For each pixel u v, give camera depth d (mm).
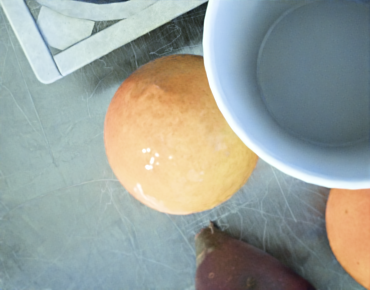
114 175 404
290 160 303
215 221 397
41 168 408
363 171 304
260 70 390
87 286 399
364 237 336
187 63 358
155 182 347
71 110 410
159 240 398
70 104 410
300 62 389
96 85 410
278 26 392
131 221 400
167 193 348
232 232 395
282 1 376
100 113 408
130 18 365
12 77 414
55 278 401
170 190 347
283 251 392
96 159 406
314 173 287
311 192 394
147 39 410
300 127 386
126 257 399
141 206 401
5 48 417
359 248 338
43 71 366
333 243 354
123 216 401
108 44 365
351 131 383
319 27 390
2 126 412
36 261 402
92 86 410
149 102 347
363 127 383
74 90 411
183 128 341
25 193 407
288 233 393
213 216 397
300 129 385
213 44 301
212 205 360
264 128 336
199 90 347
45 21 370
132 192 359
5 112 413
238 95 327
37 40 368
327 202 364
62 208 404
